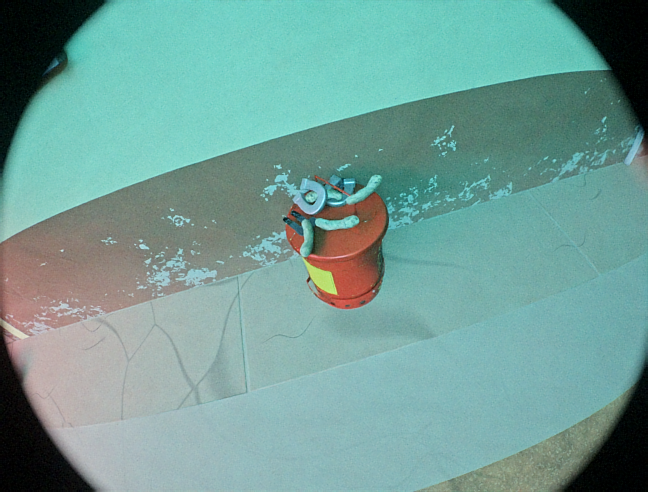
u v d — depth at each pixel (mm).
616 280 1063
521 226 1289
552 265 1154
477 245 1270
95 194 862
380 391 999
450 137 1039
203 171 910
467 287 1166
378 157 1037
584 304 1039
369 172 1082
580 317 1014
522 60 844
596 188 1342
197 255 1208
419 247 1312
